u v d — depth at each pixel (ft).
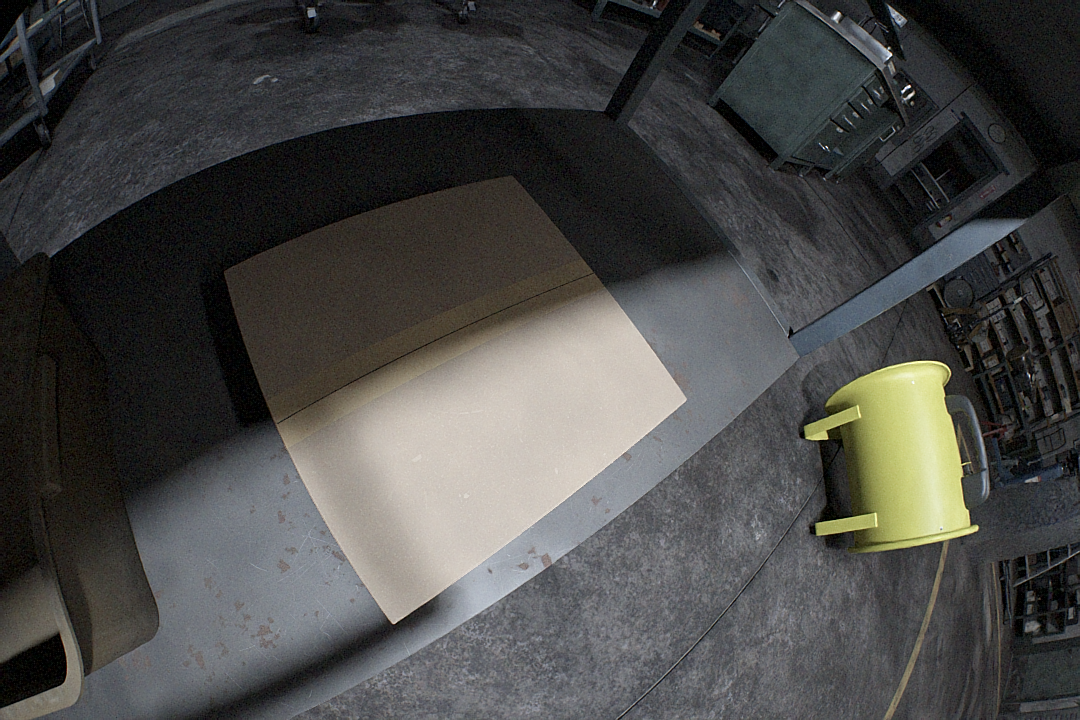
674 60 6.541
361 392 0.929
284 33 2.580
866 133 5.761
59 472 0.337
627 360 1.294
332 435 0.866
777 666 2.161
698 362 1.758
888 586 2.992
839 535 2.852
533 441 1.069
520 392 1.105
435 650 1.531
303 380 0.876
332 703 1.241
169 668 0.577
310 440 0.839
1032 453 7.693
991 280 10.210
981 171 13.877
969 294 8.165
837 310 1.840
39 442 0.292
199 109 1.850
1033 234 7.729
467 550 0.902
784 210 4.849
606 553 2.021
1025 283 8.863
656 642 1.933
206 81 1.952
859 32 2.764
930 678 2.979
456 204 1.262
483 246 1.238
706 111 5.434
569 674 1.707
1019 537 3.331
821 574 2.610
